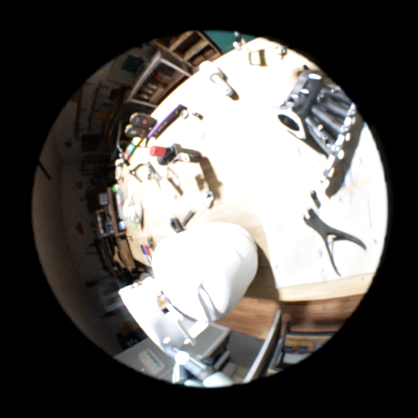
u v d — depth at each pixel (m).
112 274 2.377
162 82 1.202
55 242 1.251
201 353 1.094
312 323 0.754
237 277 0.185
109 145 2.806
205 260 0.176
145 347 1.119
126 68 0.816
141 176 0.643
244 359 1.558
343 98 0.083
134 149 0.667
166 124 0.445
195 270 0.167
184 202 0.453
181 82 1.422
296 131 0.187
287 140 0.226
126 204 0.597
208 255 0.184
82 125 1.455
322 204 0.202
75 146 1.882
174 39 0.540
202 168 0.384
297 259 0.249
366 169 0.111
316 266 0.215
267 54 0.154
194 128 0.377
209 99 0.320
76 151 2.083
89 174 2.994
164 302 0.164
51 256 0.917
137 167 0.647
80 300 1.375
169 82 1.265
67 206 2.285
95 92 0.873
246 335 1.420
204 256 0.180
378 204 0.098
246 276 0.205
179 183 0.454
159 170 0.523
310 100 0.122
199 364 0.050
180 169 0.442
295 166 0.229
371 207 0.113
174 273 0.152
